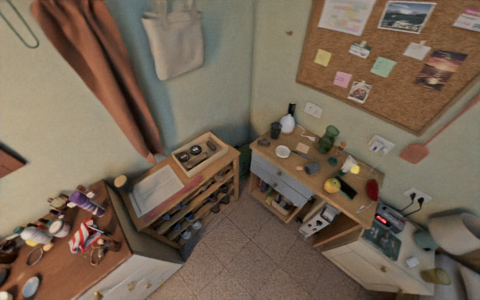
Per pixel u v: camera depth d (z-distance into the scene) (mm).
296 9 697
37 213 539
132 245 553
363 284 883
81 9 326
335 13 584
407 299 626
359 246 740
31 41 329
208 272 1067
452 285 534
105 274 426
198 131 1104
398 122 621
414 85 511
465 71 381
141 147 683
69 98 469
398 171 727
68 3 295
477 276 491
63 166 553
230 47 899
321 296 912
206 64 851
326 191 745
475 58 350
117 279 516
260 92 1236
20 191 462
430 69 449
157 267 736
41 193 524
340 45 646
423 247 637
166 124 875
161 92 749
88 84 443
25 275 393
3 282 367
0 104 337
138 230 661
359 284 933
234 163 1071
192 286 995
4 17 255
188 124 1002
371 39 543
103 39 394
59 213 547
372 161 823
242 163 1382
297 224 1315
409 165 669
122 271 514
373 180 689
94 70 420
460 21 338
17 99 362
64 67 416
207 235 1277
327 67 751
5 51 300
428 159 591
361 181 770
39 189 512
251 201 1503
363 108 716
